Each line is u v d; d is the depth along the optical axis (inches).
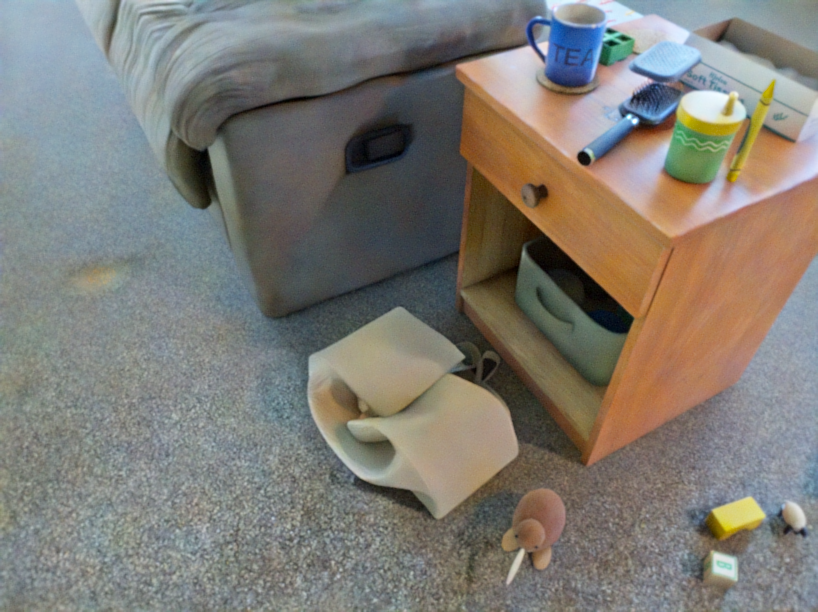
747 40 41.00
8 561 42.72
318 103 44.28
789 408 52.04
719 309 41.12
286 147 45.08
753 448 49.49
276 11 42.97
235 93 39.76
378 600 41.46
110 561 42.83
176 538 43.96
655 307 36.09
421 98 48.11
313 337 56.19
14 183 70.14
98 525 44.48
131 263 62.04
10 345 55.00
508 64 42.26
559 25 37.67
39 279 60.37
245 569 42.64
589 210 36.20
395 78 46.42
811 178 34.39
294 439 49.32
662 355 41.31
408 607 41.20
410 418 44.93
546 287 49.57
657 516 45.64
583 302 55.01
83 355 54.42
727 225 34.00
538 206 40.36
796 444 49.80
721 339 44.94
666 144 36.24
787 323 58.28
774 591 42.28
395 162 50.96
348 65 42.34
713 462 48.62
